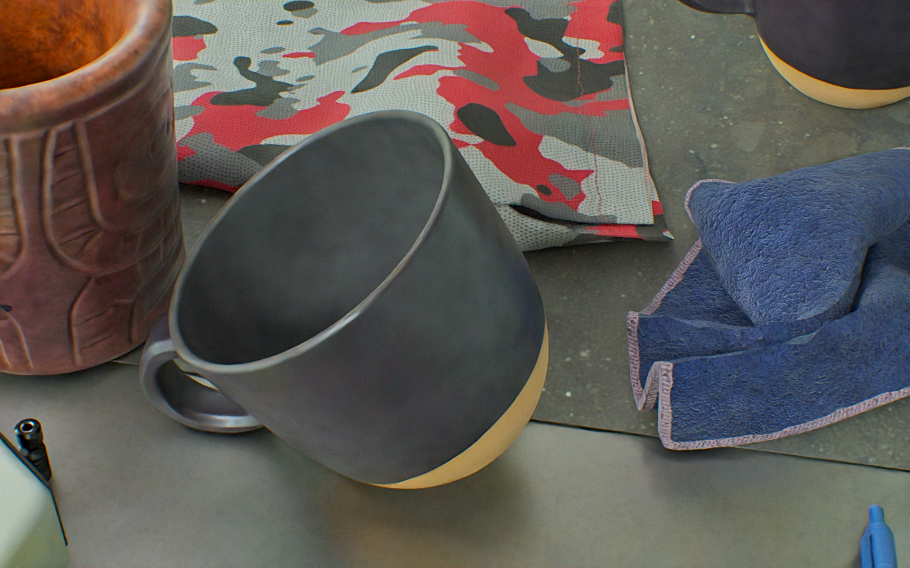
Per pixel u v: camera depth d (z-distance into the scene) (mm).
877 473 508
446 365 430
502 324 442
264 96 610
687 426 502
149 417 513
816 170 558
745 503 497
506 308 443
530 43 657
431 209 495
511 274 448
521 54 648
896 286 522
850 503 499
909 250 576
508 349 445
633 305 557
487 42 639
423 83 599
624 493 498
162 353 479
